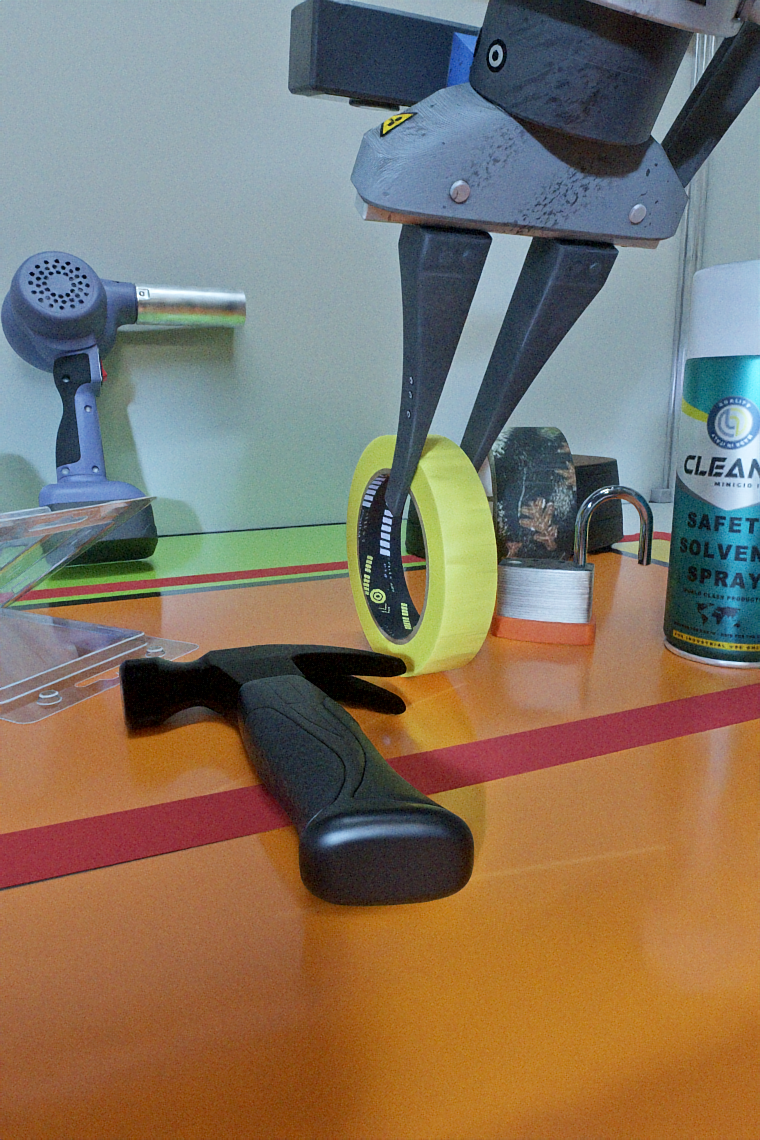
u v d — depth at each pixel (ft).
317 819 0.593
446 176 0.672
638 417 3.019
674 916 0.594
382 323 2.492
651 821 0.732
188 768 0.843
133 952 0.556
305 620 1.423
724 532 1.115
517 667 1.166
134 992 0.517
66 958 0.549
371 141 0.674
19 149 1.969
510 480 1.533
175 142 2.121
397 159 0.657
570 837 0.706
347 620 1.423
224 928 0.583
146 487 2.293
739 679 1.109
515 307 0.878
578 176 0.710
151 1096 0.437
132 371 2.206
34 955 0.551
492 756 0.869
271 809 0.756
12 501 2.146
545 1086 0.443
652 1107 0.428
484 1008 0.503
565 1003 0.507
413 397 0.895
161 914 0.598
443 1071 0.454
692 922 0.586
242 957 0.551
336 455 2.524
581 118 0.628
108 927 0.583
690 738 0.914
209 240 2.216
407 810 0.594
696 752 0.877
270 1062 0.461
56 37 1.947
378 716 0.984
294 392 2.420
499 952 0.556
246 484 2.419
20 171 1.981
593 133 0.637
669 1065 0.456
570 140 0.680
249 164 2.216
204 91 2.123
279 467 2.452
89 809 0.756
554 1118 0.422
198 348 2.269
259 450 2.413
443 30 0.777
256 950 0.559
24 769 0.839
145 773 0.831
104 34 1.991
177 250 2.186
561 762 0.854
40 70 1.949
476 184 0.686
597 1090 0.440
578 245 0.799
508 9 0.608
